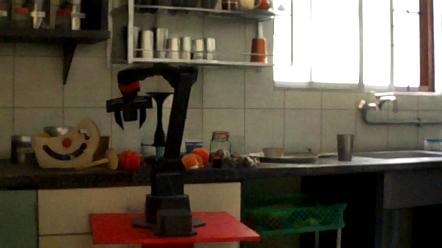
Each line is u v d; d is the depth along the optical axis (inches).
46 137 88.36
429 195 111.64
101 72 107.31
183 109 73.37
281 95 120.91
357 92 131.26
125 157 88.39
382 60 135.42
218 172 90.46
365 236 105.33
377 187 103.09
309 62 127.00
